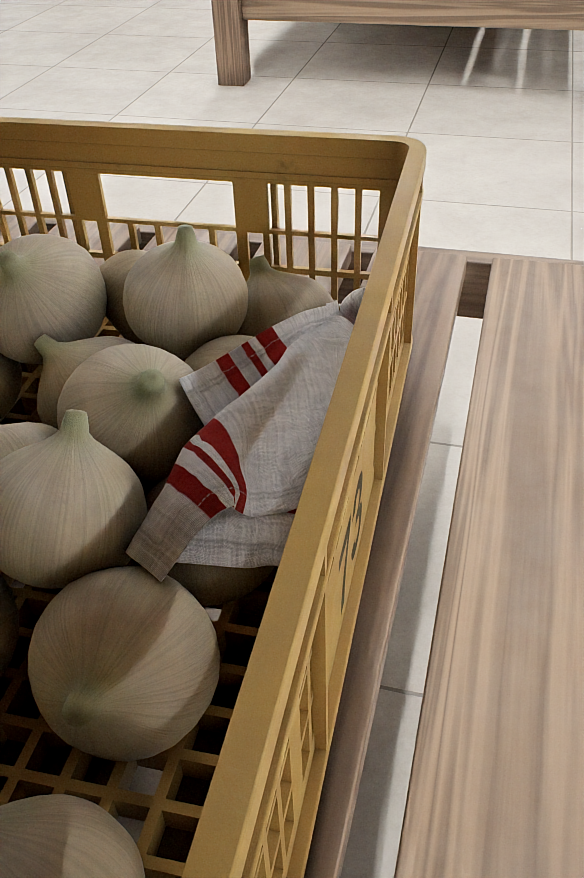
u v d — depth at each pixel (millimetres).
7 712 376
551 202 1293
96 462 353
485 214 1267
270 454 407
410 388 578
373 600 434
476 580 443
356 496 397
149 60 1982
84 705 299
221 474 360
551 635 414
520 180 1363
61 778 348
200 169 564
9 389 515
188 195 1358
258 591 423
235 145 547
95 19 2319
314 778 344
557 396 566
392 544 465
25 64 1989
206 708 340
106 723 313
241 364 439
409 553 735
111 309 531
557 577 443
